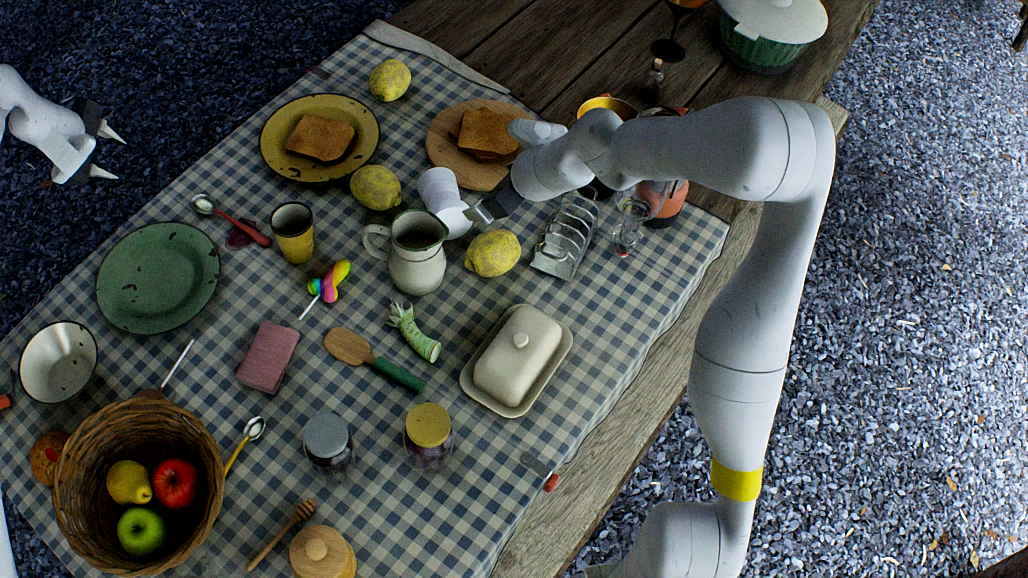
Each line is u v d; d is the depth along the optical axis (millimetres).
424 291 1325
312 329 1291
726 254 1828
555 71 1653
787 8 1611
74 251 2210
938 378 2208
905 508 1993
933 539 1943
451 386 1258
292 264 1352
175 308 1282
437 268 1298
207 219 1388
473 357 1269
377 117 1545
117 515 1088
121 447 1137
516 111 1554
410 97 1579
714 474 808
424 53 1647
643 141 842
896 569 1895
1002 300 2394
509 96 1600
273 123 1492
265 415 1205
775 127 652
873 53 2994
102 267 1294
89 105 1142
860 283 2372
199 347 1255
